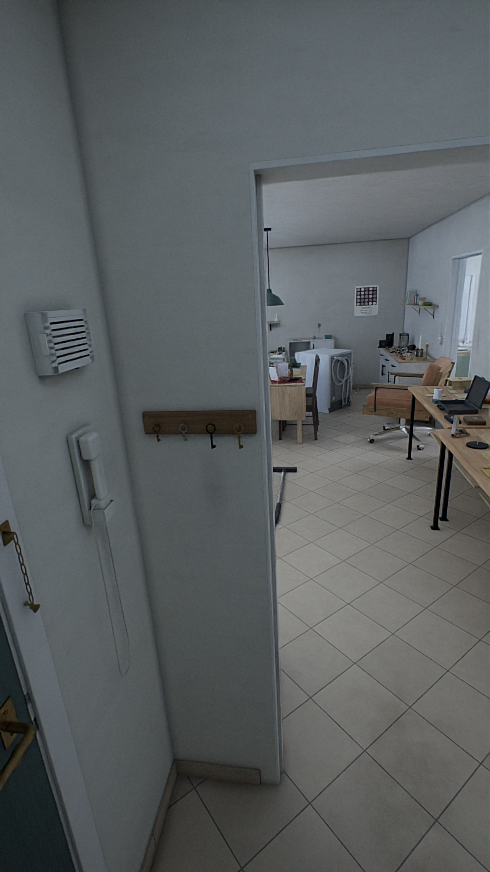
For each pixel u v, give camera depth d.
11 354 0.781
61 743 0.912
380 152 0.923
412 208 4.362
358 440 5.259
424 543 3.092
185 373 1.152
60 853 0.928
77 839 0.972
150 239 1.054
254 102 0.928
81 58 0.951
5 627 0.764
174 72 0.933
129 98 0.962
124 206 1.038
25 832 0.816
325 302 7.542
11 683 0.779
